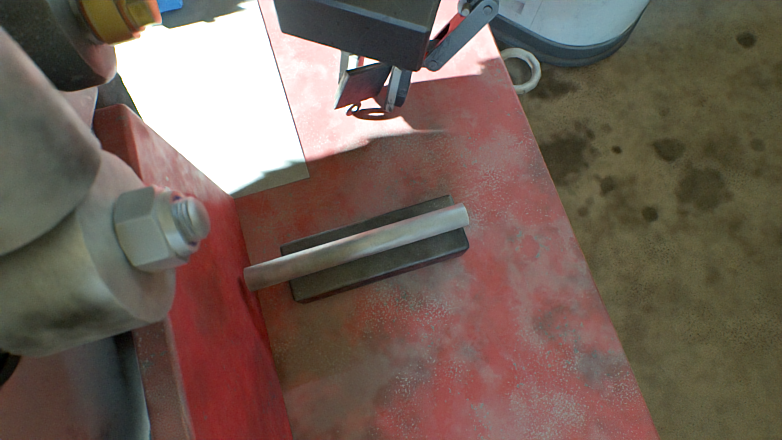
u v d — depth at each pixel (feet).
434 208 1.041
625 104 2.998
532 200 1.147
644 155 2.920
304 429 1.031
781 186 2.872
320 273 1.009
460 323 1.080
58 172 0.303
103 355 0.584
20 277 0.328
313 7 0.637
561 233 1.128
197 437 0.579
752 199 2.855
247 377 0.833
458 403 1.042
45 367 0.483
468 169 1.165
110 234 0.366
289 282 1.008
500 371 1.057
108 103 0.815
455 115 1.198
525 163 1.168
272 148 1.177
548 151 2.929
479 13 0.927
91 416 0.528
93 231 0.344
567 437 1.026
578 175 2.893
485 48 1.240
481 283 1.101
